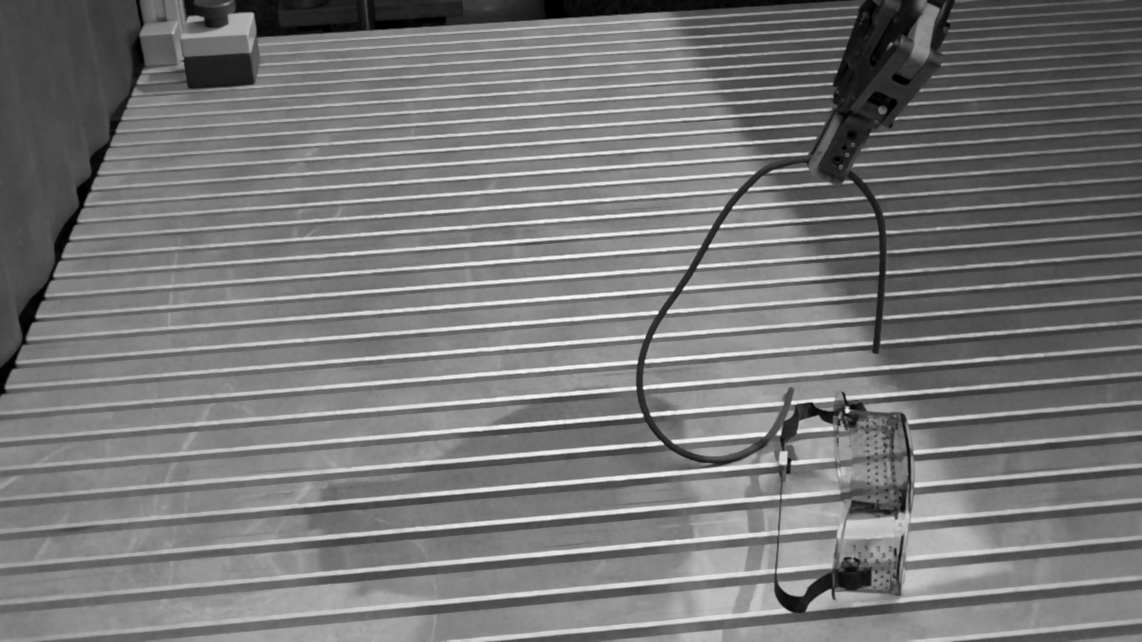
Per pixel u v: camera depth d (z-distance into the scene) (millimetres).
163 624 775
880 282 872
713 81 1458
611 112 1393
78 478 894
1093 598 771
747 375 973
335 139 1351
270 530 843
